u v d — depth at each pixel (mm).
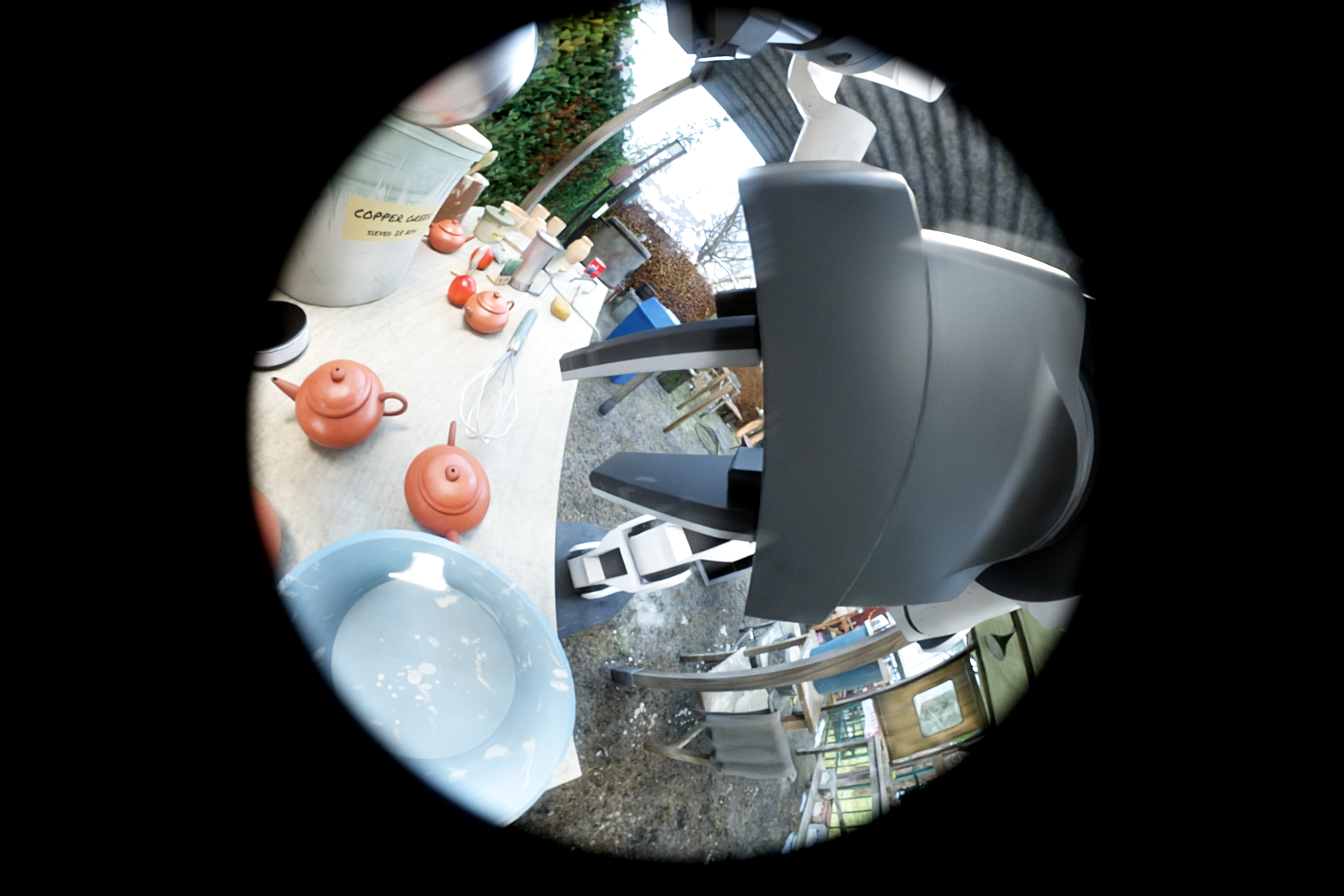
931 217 261
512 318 357
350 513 52
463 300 232
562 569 694
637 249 1555
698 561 1646
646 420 2401
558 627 525
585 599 683
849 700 862
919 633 86
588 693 486
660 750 357
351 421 59
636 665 735
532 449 282
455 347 219
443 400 183
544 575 197
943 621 62
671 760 369
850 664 285
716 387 3236
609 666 644
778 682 356
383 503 84
